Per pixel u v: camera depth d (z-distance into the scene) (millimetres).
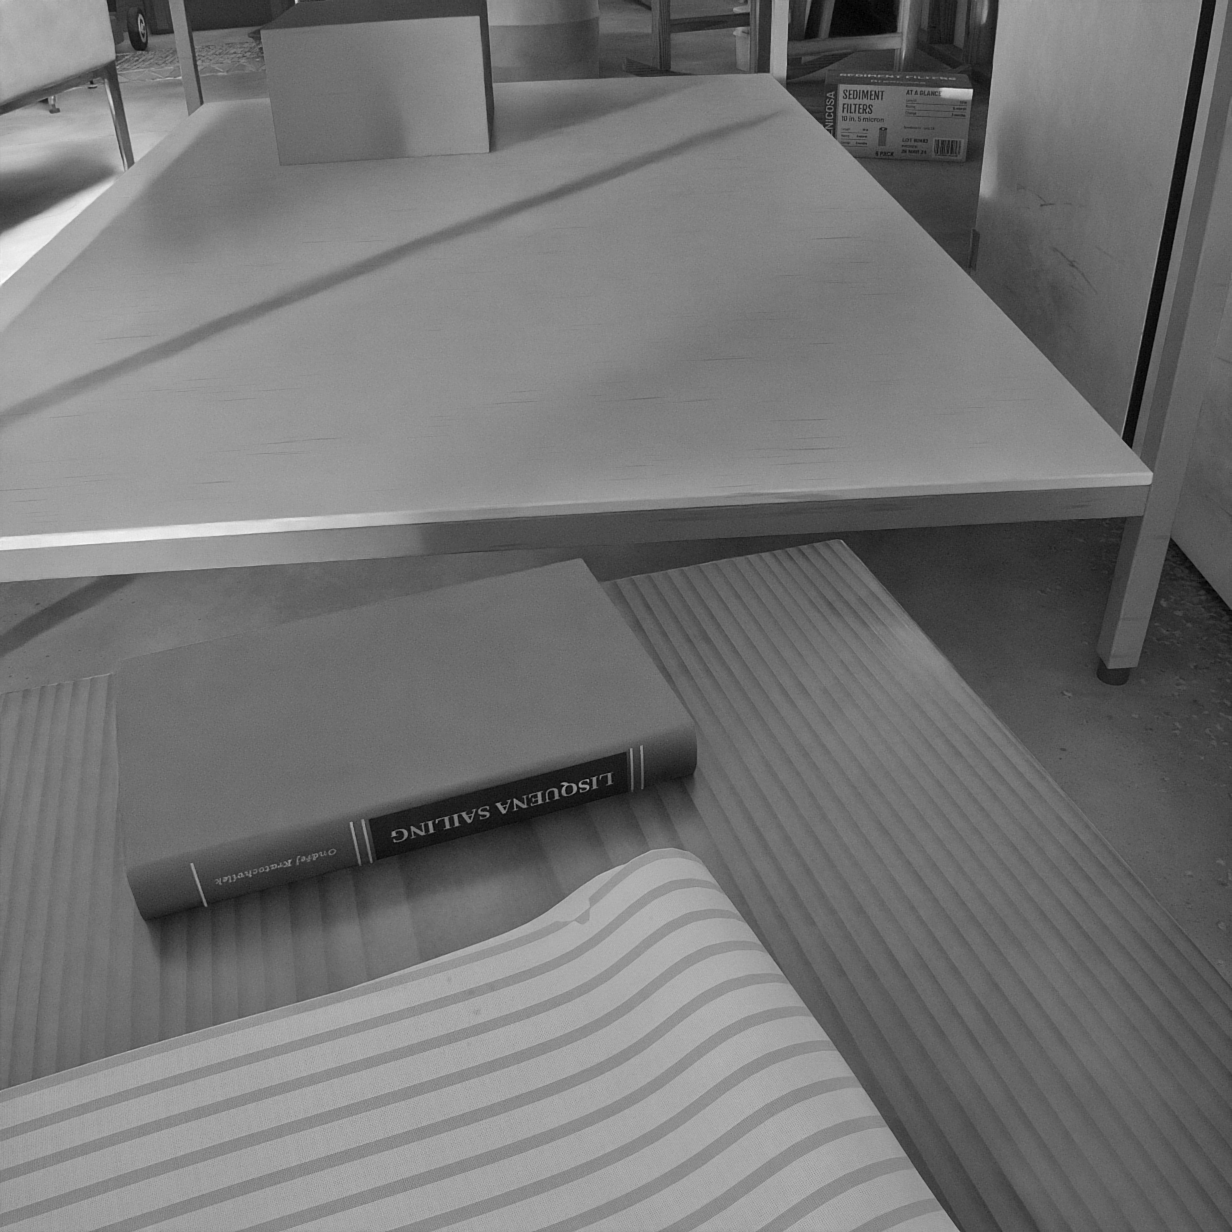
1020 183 1662
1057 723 1086
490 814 376
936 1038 313
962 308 1329
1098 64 1383
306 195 1800
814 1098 279
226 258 1551
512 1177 277
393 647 428
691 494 983
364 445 1073
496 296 1389
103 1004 326
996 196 1759
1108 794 1007
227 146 2118
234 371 1227
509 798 375
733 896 357
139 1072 299
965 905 351
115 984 332
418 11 1938
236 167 1977
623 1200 270
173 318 1368
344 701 403
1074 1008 319
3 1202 267
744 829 380
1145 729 1075
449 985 322
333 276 1470
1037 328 1647
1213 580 1223
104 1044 315
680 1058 294
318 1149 282
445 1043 306
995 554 1329
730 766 405
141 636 1234
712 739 417
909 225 1594
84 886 364
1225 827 968
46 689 448
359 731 390
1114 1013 317
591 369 1202
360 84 1905
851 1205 256
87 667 1191
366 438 1085
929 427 1079
